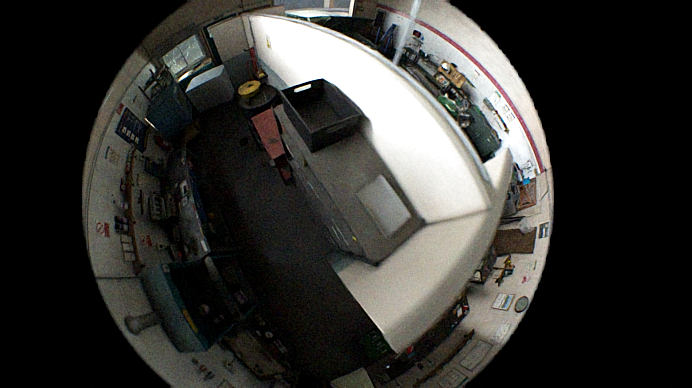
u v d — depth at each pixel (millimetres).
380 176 860
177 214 1484
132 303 404
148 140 1440
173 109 1663
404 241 835
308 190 1658
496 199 347
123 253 542
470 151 388
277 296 2135
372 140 904
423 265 462
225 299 1301
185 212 1531
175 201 1537
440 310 262
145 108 1299
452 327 1207
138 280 633
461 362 515
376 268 745
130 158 899
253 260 2261
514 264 936
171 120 1797
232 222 2392
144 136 1313
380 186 869
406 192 859
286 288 2175
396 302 375
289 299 2130
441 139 466
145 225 1067
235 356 1138
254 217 2426
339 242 1538
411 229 814
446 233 526
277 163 1827
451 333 1161
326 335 1975
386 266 687
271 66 1605
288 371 1121
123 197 777
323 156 905
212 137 2798
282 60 1239
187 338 597
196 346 588
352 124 815
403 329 255
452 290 275
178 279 1222
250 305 2066
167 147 1925
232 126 2864
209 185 2307
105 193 472
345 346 1911
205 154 2695
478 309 1093
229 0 1008
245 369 1053
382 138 810
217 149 2722
